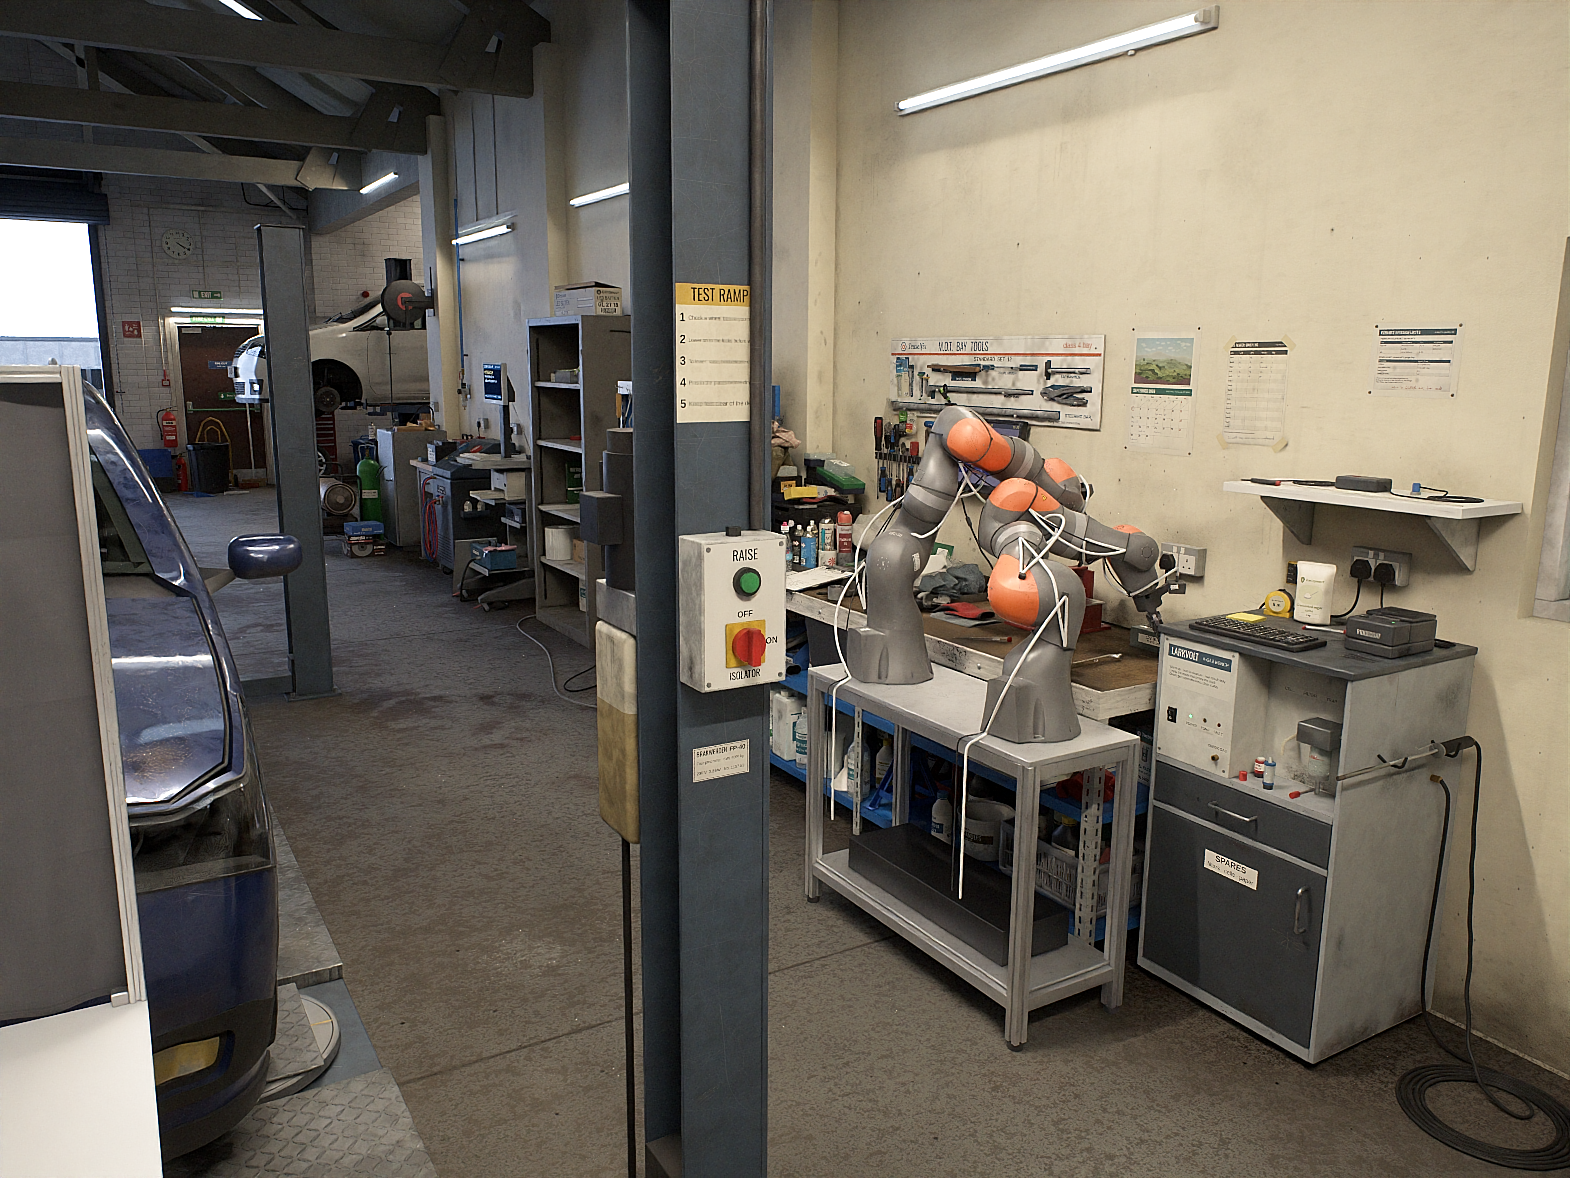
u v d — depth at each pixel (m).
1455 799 2.994
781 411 5.480
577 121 7.588
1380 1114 2.721
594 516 2.140
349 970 3.323
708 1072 2.158
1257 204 3.371
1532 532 2.832
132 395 14.542
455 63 7.543
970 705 3.250
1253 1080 2.846
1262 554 3.465
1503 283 2.817
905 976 3.313
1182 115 3.564
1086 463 4.036
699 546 1.874
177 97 14.302
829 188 5.154
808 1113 2.709
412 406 12.437
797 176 5.178
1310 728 2.836
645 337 2.029
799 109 5.115
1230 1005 3.065
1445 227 2.922
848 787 4.334
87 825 1.495
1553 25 2.673
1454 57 2.866
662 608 2.135
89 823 1.496
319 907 3.699
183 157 11.556
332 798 4.606
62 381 1.367
